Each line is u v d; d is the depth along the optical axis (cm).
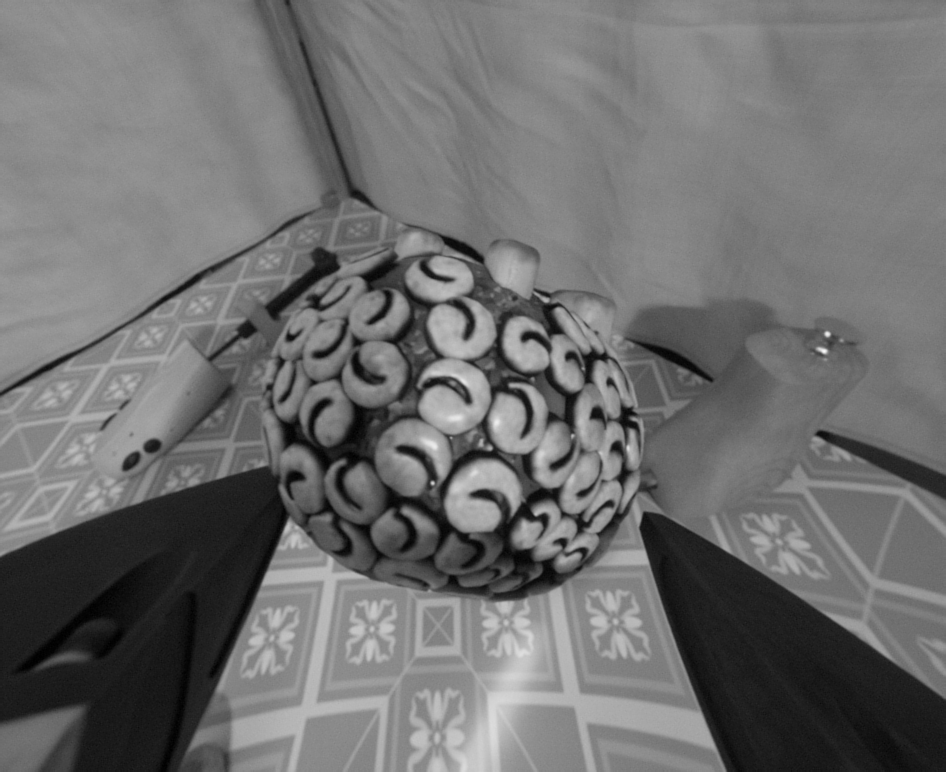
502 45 40.5
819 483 38.0
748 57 29.6
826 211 30.6
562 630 33.6
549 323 10.5
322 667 34.5
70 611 7.0
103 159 56.0
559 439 8.7
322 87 67.7
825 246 31.7
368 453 8.4
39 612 7.0
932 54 25.1
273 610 37.2
